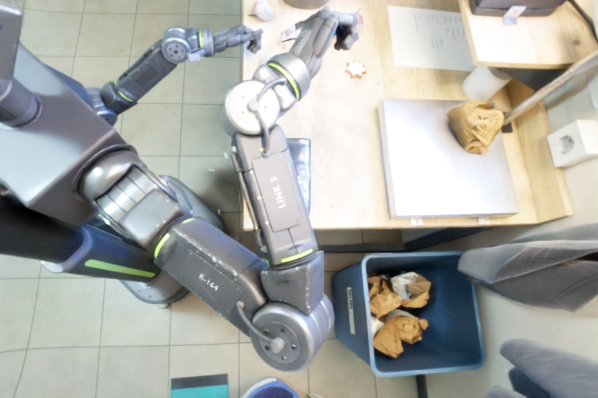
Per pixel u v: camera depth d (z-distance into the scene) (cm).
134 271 107.3
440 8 100.1
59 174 48.1
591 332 73.8
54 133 49.6
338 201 80.7
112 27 191.4
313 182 81.5
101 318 149.3
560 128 79.4
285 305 43.0
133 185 51.1
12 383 139.9
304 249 42.0
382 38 95.0
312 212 79.4
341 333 140.9
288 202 42.1
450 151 81.4
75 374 142.1
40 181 47.5
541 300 71.2
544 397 73.6
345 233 169.1
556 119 80.5
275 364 44.0
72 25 189.8
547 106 83.0
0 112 45.3
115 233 103.1
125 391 142.0
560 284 66.8
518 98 89.4
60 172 48.1
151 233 48.7
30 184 47.3
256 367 149.1
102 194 52.7
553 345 82.1
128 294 153.1
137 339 148.2
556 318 81.0
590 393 62.3
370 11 97.4
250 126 40.3
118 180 52.9
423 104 84.4
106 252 82.7
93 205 52.8
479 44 69.8
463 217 80.3
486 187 79.6
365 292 102.9
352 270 120.2
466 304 108.5
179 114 179.6
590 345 74.3
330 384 149.5
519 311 92.5
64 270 71.3
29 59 52.7
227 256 47.7
